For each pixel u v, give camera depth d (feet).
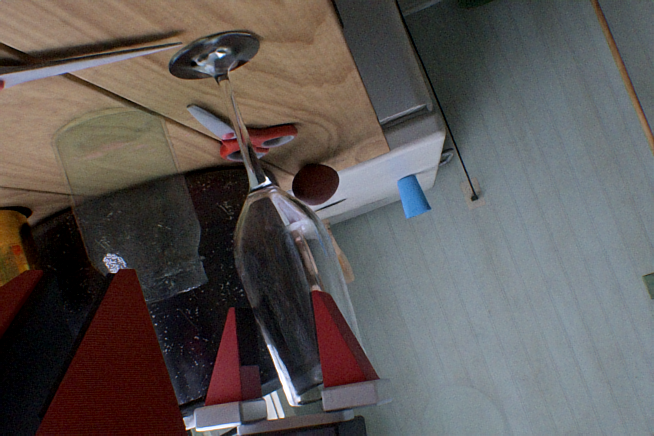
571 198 7.238
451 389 7.405
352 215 7.074
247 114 1.650
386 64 3.471
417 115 3.487
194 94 1.357
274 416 6.003
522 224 7.319
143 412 0.236
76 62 0.962
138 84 1.194
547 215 7.276
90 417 0.233
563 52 7.291
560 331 7.222
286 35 1.213
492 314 7.350
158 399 0.243
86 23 0.906
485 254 7.379
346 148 2.678
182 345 1.900
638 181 7.124
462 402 7.381
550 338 7.238
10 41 0.881
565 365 7.204
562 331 7.219
